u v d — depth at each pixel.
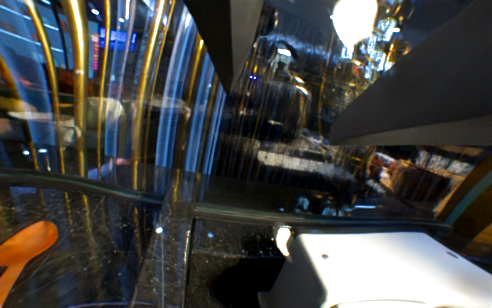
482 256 0.293
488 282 0.165
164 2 0.408
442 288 0.141
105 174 0.275
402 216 0.367
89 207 0.199
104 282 0.130
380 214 0.358
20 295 0.119
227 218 0.260
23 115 0.425
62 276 0.128
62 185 0.216
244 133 3.152
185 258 0.127
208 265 0.202
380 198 0.442
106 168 0.292
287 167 3.810
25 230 0.149
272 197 0.344
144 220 0.214
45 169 0.240
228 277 0.212
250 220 0.266
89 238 0.161
